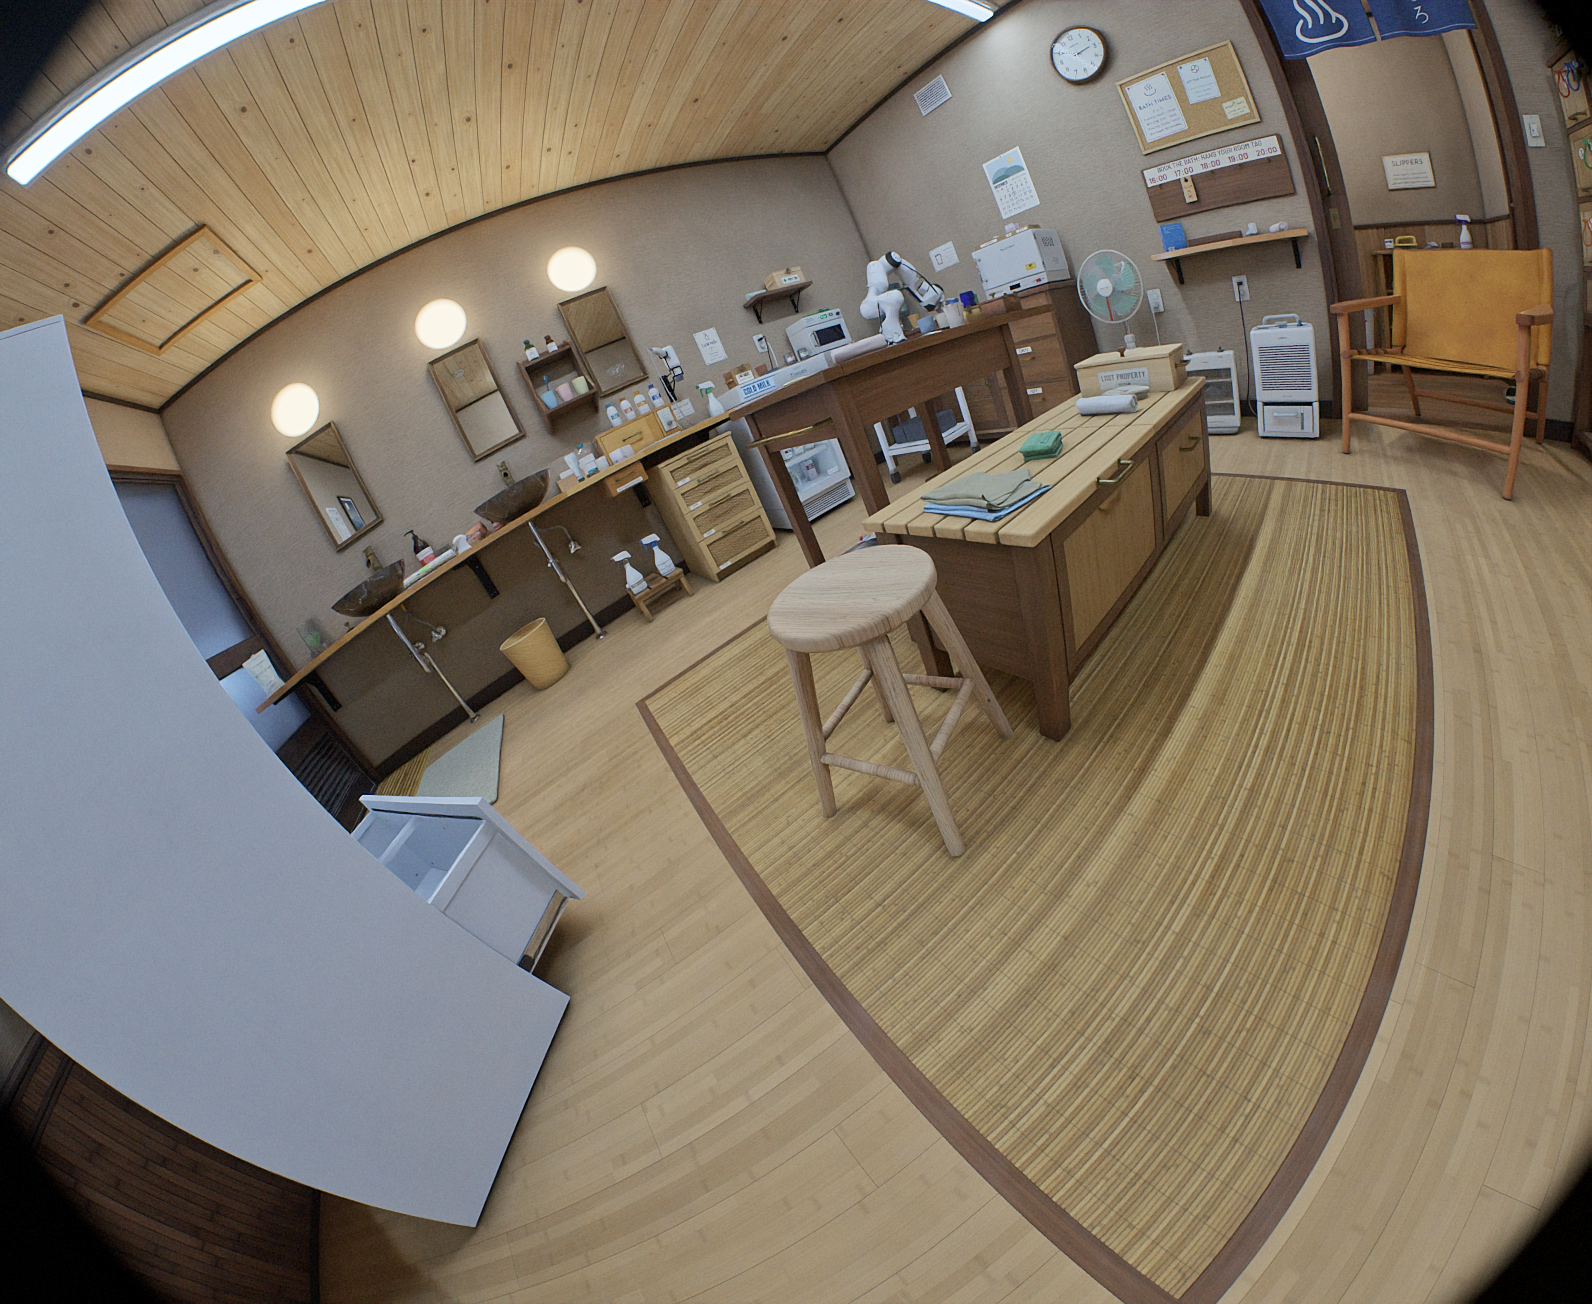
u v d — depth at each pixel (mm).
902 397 1032
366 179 922
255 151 449
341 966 335
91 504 154
